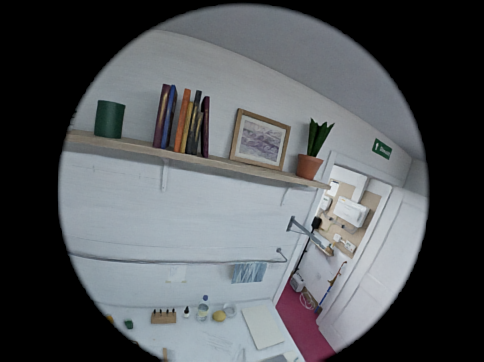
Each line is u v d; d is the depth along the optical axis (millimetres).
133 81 580
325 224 2340
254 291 1204
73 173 602
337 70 578
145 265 852
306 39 458
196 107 538
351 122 985
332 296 1883
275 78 754
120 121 526
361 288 1547
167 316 886
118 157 653
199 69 644
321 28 378
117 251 777
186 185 788
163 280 920
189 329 895
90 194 655
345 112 946
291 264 1211
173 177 757
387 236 1417
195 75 647
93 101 548
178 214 822
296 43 496
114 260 664
